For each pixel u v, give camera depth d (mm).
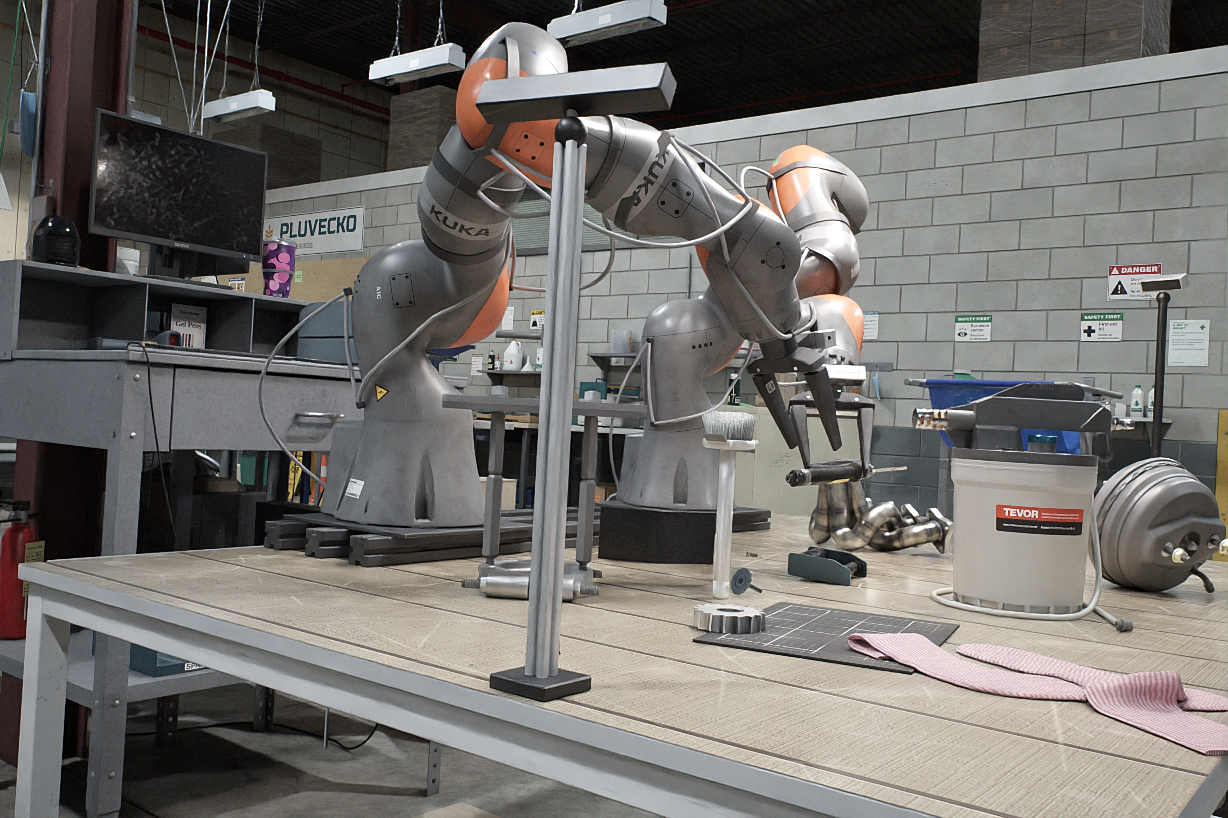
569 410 873
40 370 2226
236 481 3357
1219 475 6345
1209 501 1643
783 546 2038
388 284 1614
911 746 766
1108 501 1655
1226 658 1161
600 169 1385
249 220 2878
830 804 669
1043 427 1444
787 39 14090
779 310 1514
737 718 815
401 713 925
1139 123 6710
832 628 1194
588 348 9365
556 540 871
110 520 2014
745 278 1454
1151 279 2265
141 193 2638
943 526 1999
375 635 1041
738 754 725
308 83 15615
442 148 1491
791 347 1558
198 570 1376
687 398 2214
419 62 7318
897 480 7573
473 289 1620
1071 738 810
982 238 7283
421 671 908
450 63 7240
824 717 831
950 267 7410
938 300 7452
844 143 7949
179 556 1488
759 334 1536
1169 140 6600
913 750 757
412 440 1615
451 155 1472
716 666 987
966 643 1166
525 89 884
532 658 865
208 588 1249
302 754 2924
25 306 2574
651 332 2231
